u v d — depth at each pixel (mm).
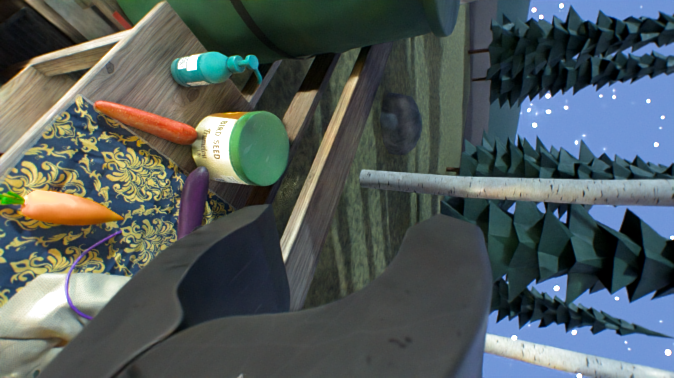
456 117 11624
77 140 420
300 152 2310
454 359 52
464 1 3064
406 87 4885
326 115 2627
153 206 521
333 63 1086
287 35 747
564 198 2532
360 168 3401
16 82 747
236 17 726
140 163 498
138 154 494
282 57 905
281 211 2150
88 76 429
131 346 60
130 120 455
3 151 736
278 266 144
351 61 2995
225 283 102
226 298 102
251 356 56
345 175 841
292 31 727
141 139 496
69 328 399
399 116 3831
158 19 508
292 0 635
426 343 55
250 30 755
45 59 731
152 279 80
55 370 57
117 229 474
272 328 61
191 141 539
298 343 57
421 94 5901
